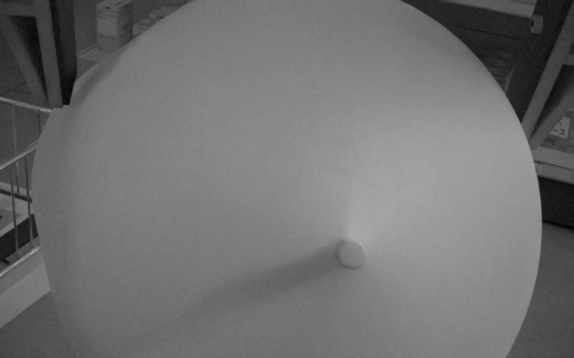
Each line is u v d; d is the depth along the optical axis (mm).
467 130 148
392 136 141
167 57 140
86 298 139
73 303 140
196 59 140
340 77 141
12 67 2957
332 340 139
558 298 2018
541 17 155
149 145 138
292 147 137
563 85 161
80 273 139
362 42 144
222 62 140
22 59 159
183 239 136
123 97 139
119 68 141
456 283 145
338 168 137
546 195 2246
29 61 159
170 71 140
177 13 144
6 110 2692
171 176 137
